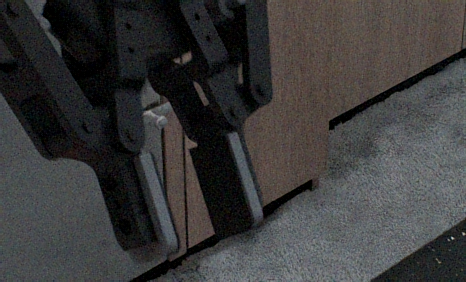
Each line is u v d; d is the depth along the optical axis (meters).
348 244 2.133
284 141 2.101
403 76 2.469
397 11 2.372
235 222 0.500
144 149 1.875
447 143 2.385
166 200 0.468
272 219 2.190
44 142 0.462
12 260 1.776
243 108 0.505
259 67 0.517
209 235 2.061
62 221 1.815
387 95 2.511
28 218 1.766
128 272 1.958
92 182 1.826
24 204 1.751
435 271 0.628
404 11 2.387
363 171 2.307
